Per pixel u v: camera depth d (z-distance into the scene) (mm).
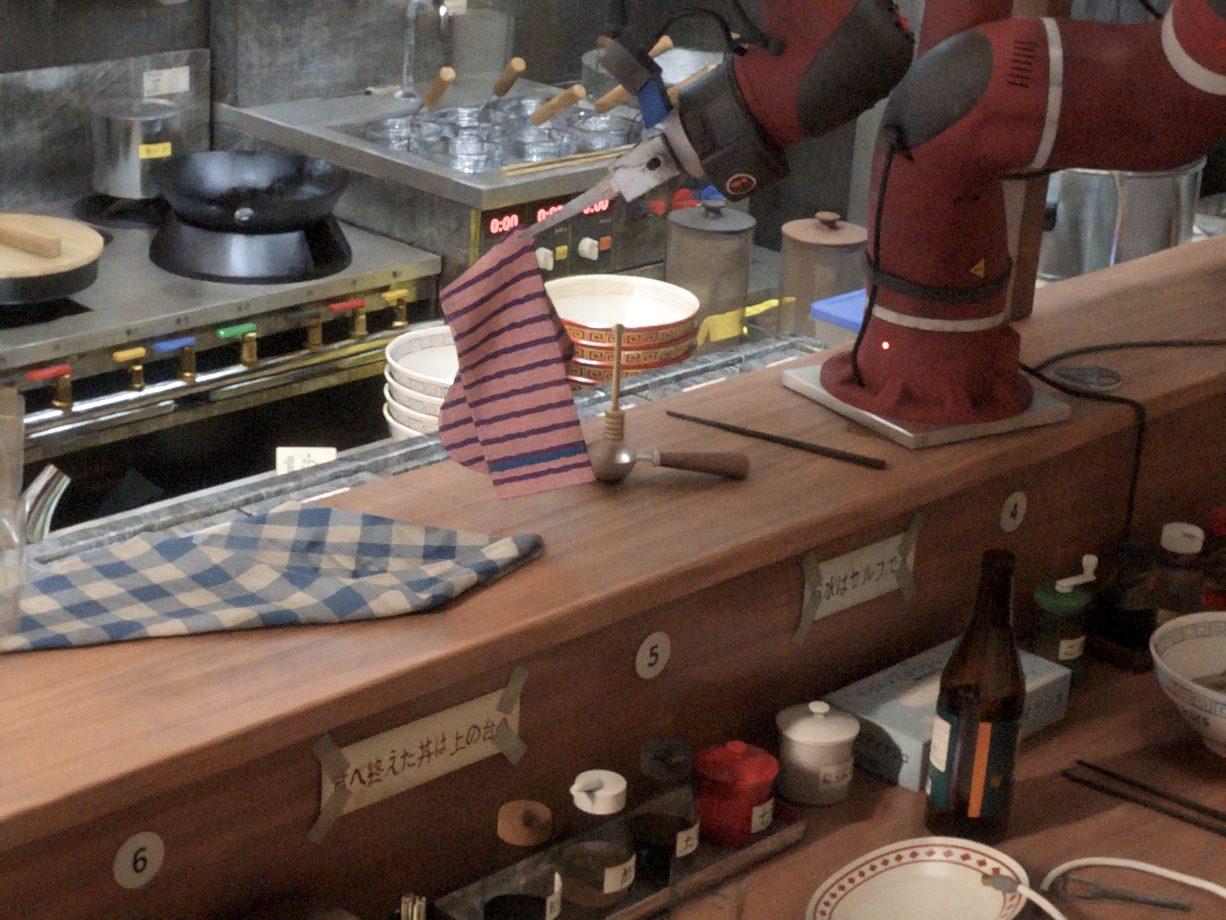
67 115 4311
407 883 1878
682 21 5328
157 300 3843
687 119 1881
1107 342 2636
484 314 1989
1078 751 2230
